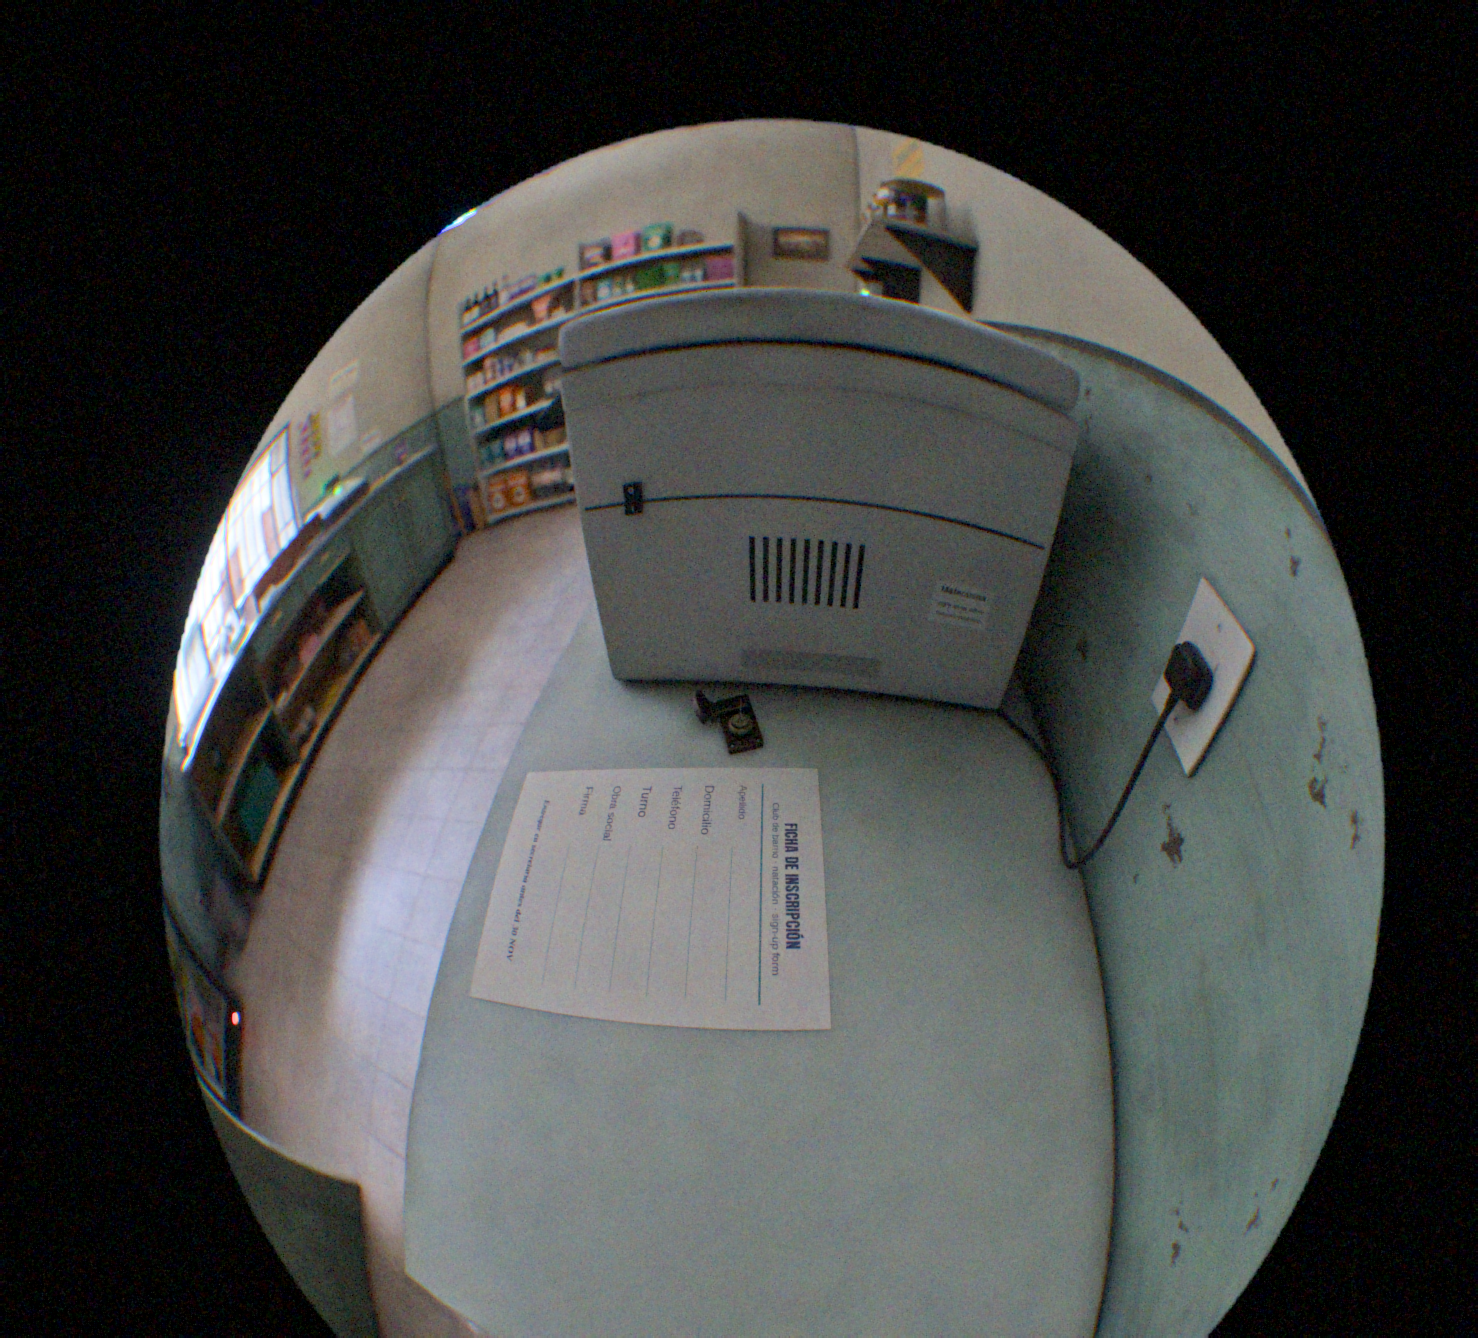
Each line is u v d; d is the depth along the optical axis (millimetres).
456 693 1699
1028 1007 323
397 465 1923
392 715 1665
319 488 1161
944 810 420
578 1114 283
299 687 1584
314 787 1454
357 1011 967
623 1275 223
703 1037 318
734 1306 216
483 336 1507
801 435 293
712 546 373
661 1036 317
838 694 496
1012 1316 191
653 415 279
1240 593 146
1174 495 190
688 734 464
